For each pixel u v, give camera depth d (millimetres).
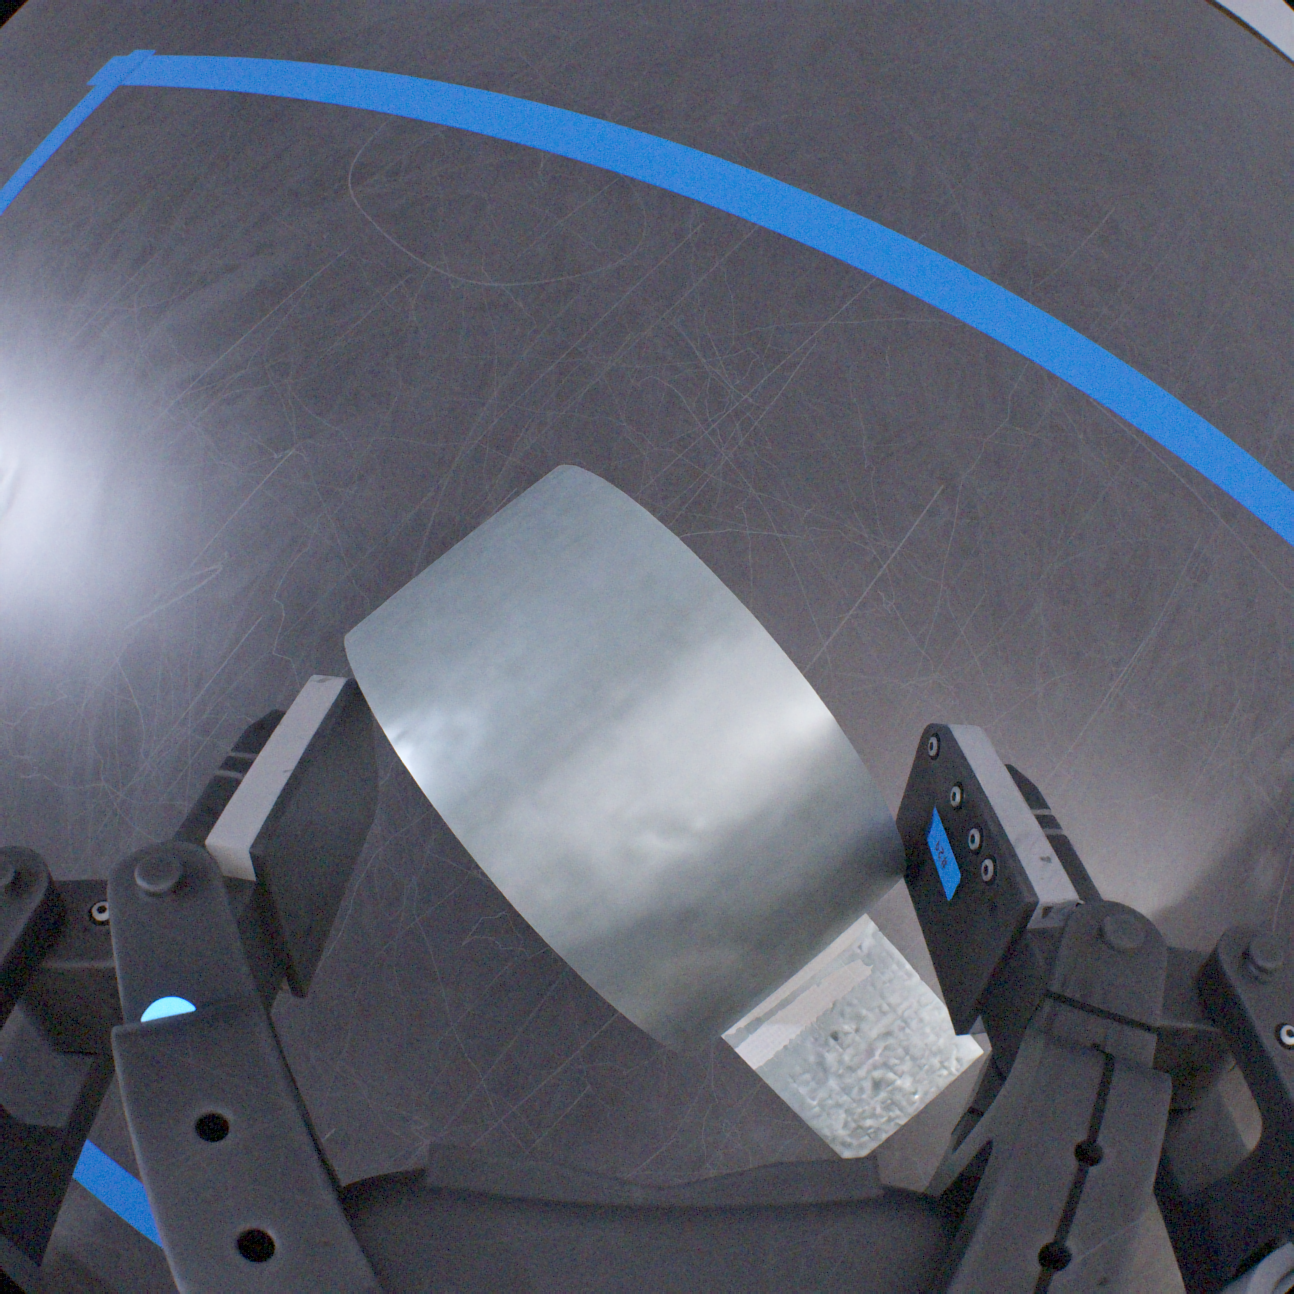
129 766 160
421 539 173
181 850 65
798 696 87
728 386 182
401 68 205
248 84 204
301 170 195
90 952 57
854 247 192
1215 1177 55
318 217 191
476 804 83
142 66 211
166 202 193
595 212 192
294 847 77
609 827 84
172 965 53
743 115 202
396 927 157
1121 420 186
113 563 169
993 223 198
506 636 90
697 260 190
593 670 87
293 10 215
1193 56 238
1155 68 229
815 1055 154
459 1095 150
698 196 194
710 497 177
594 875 83
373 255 188
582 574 92
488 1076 151
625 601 90
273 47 209
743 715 86
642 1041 154
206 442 176
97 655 165
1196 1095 63
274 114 201
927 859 100
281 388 179
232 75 206
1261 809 167
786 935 94
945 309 190
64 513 172
